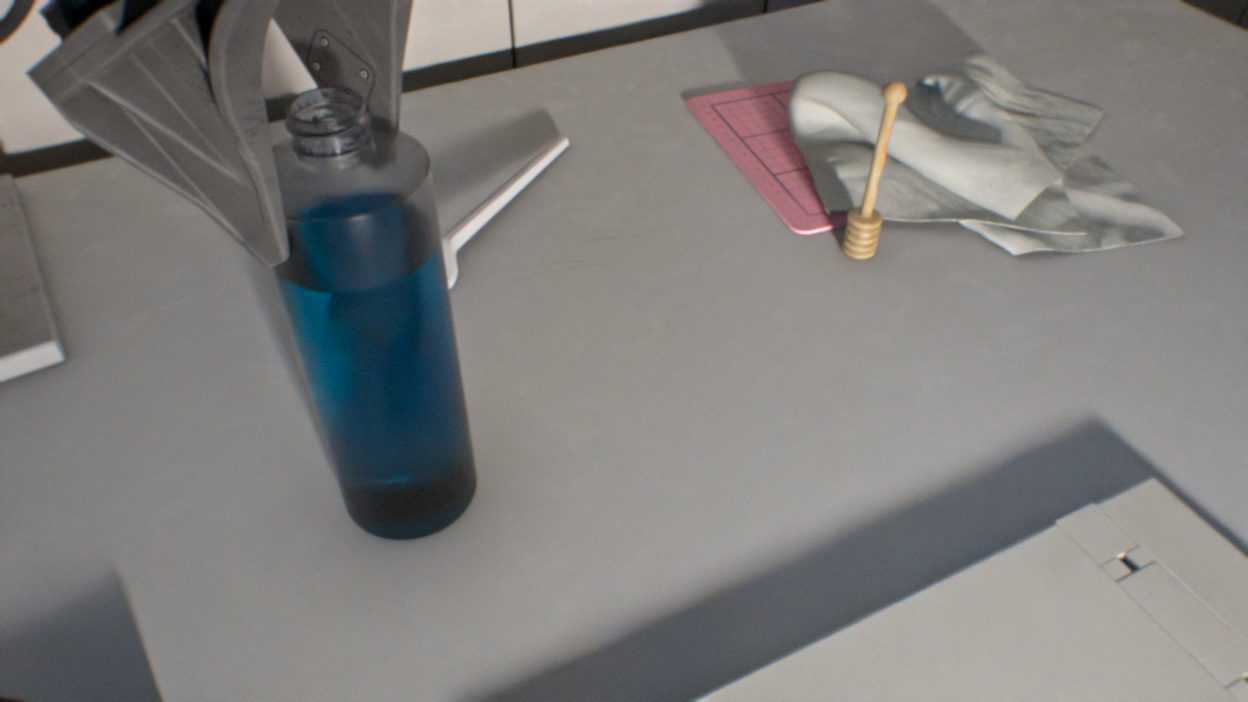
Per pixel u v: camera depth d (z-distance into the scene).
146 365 0.507
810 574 0.414
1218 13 1.213
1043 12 0.838
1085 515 0.427
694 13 0.856
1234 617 0.390
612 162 0.655
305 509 0.438
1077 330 0.531
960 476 0.455
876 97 0.636
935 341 0.524
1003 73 0.728
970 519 0.436
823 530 0.431
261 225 0.305
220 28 0.230
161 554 0.420
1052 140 0.675
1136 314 0.542
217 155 0.288
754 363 0.511
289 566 0.416
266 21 0.246
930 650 0.378
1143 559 0.410
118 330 0.527
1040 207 0.615
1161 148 0.673
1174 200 0.626
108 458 0.459
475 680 0.377
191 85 0.272
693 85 0.736
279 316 0.536
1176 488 0.450
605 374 0.504
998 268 0.572
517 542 0.425
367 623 0.395
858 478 0.453
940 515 0.438
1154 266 0.574
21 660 0.382
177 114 0.280
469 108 0.708
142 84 0.273
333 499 0.442
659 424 0.478
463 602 0.403
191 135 0.283
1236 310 0.545
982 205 0.604
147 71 0.274
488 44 0.784
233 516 0.435
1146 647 0.380
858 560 0.420
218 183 0.299
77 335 0.523
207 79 0.268
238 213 0.305
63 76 0.264
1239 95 0.730
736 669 0.381
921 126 0.623
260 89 0.267
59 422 0.476
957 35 0.803
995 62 0.732
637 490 0.447
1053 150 0.665
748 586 0.410
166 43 0.264
